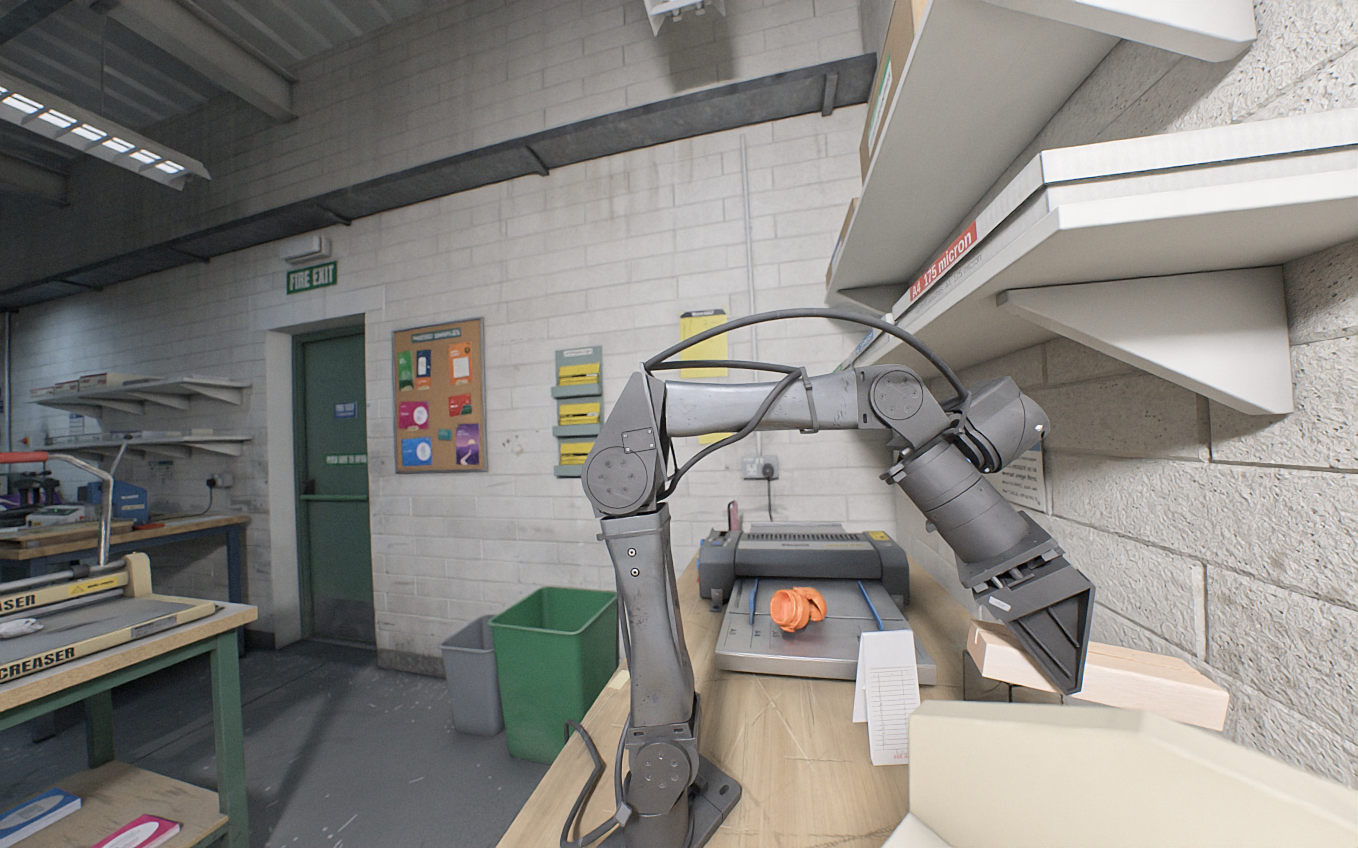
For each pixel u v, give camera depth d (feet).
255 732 4.821
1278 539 0.963
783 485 4.822
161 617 2.799
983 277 1.028
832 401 0.994
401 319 6.222
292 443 7.353
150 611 2.880
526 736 4.327
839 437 4.676
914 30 1.382
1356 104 0.781
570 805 1.237
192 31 5.604
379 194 5.832
